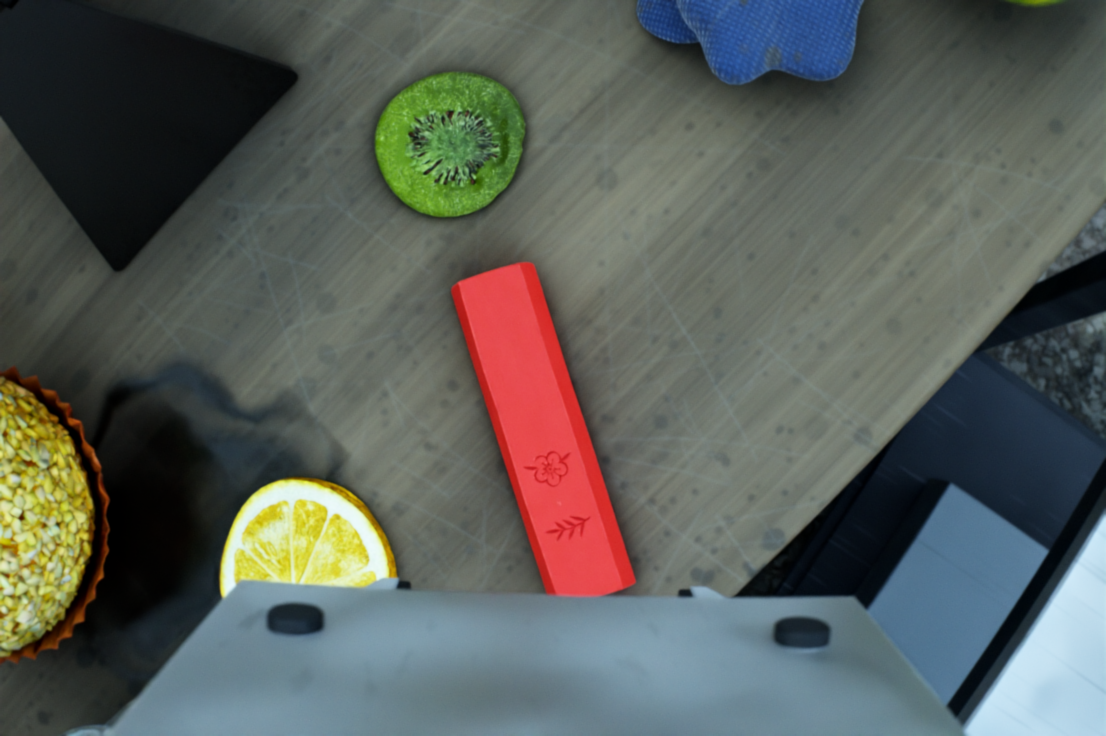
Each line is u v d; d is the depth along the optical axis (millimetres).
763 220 320
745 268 320
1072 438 1059
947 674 968
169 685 96
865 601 1010
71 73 284
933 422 1082
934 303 311
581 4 331
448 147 330
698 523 318
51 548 288
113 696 341
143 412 344
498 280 318
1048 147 309
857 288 315
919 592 977
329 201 339
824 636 113
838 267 316
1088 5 308
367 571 325
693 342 321
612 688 102
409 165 331
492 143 329
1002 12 312
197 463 339
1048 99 309
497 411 316
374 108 338
